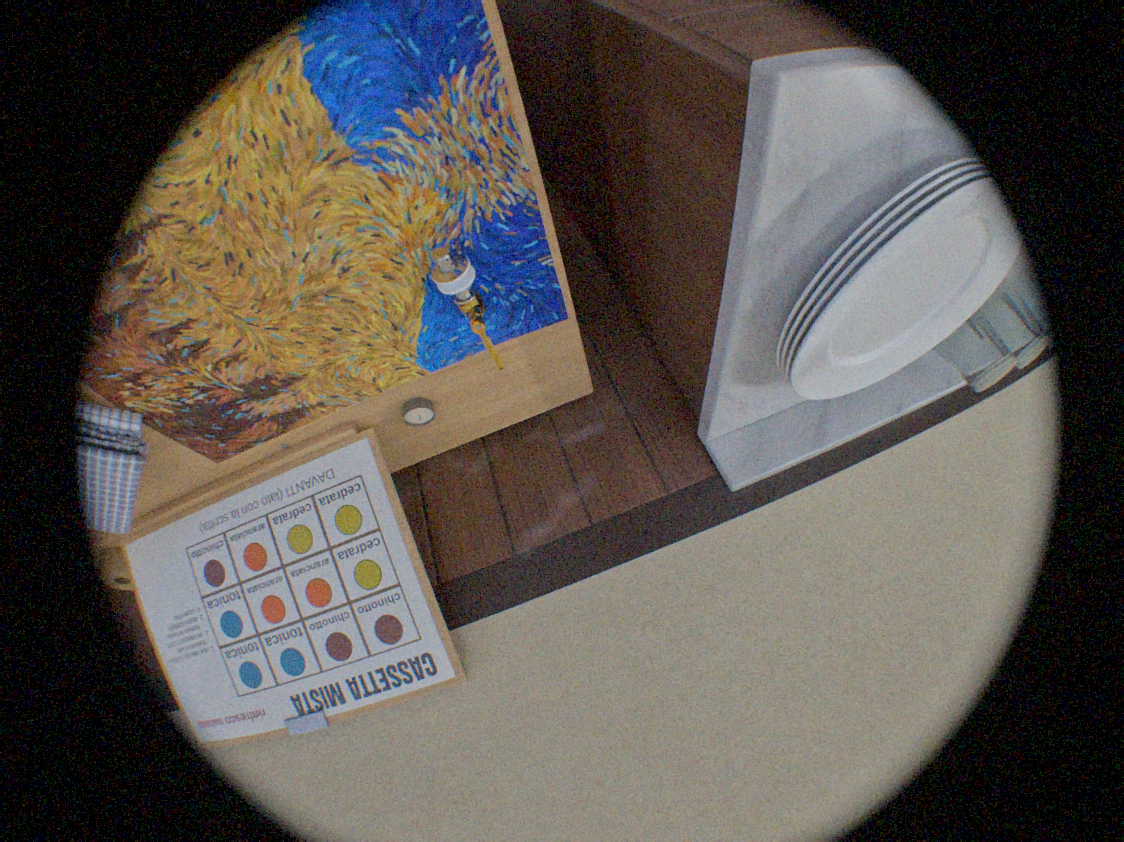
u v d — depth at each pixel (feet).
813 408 1.802
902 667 1.361
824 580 1.558
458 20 0.753
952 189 0.790
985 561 1.447
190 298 1.019
